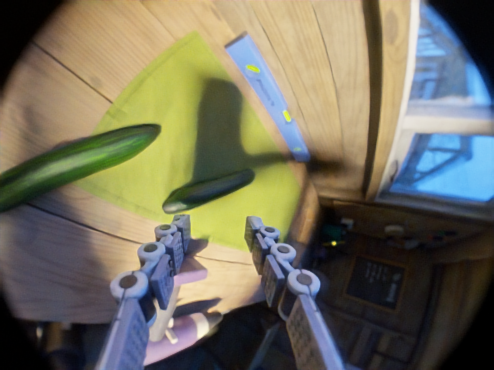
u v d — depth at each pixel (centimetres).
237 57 25.8
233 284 37.6
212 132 26.4
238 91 29.4
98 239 15.0
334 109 38.6
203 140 25.3
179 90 20.3
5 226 7.0
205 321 25.4
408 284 80.8
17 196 6.9
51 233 10.8
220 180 25.7
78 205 13.0
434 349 44.5
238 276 38.8
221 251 32.6
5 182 5.9
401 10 10.7
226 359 126.2
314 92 36.6
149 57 15.8
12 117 6.6
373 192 58.8
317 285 5.7
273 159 43.2
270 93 32.2
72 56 9.3
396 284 86.1
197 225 26.8
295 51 28.3
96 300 14.4
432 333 52.2
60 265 11.4
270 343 111.8
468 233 40.7
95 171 12.6
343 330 92.5
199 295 29.1
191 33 19.0
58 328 19.8
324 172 71.2
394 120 27.7
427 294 68.9
